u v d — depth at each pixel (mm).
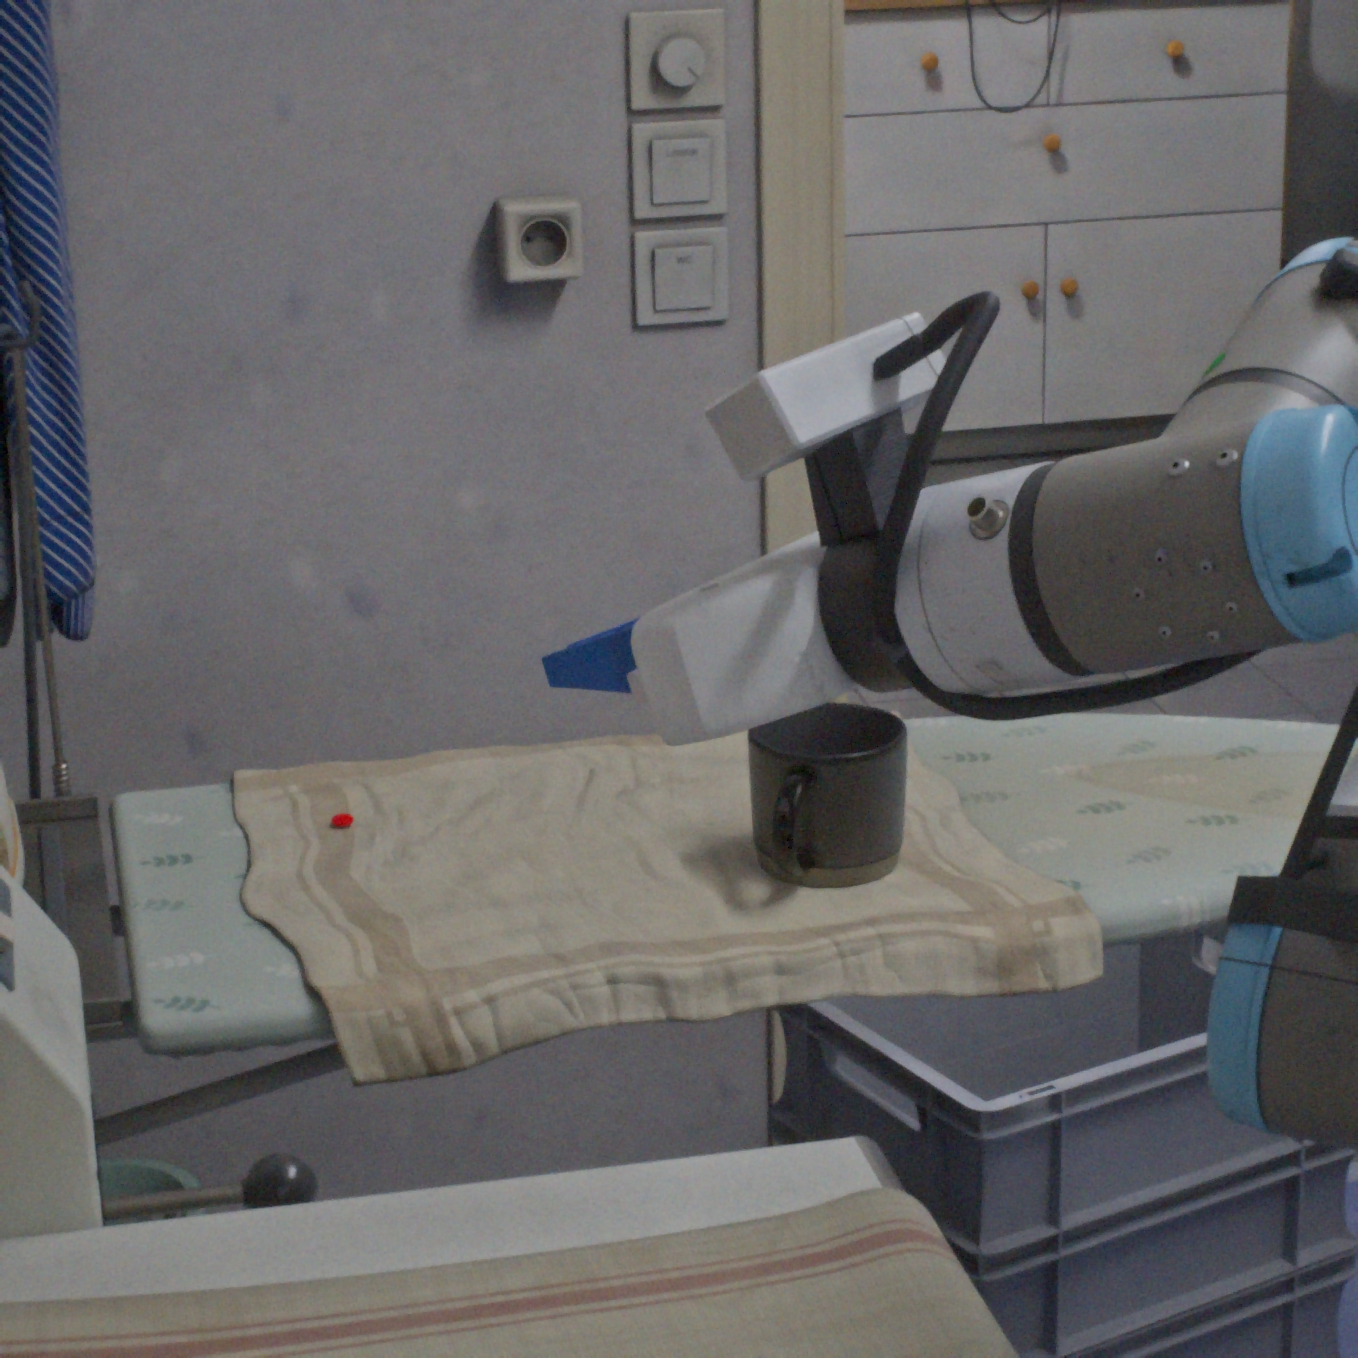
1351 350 901
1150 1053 2422
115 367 2629
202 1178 2883
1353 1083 1040
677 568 2792
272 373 2659
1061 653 890
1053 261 5662
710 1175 1362
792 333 2733
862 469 925
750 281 2722
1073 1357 2455
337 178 2618
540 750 1975
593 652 1000
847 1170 1364
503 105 2628
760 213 2700
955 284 5637
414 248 2650
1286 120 6035
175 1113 1743
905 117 5519
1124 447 886
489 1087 2915
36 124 2048
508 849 1823
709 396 2747
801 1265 1282
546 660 1020
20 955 1365
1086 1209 2438
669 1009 1670
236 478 2681
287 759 2771
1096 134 5603
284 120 2593
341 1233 1321
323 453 2690
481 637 2773
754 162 2689
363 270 2647
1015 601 886
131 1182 2787
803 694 927
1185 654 876
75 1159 1318
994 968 1703
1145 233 5683
